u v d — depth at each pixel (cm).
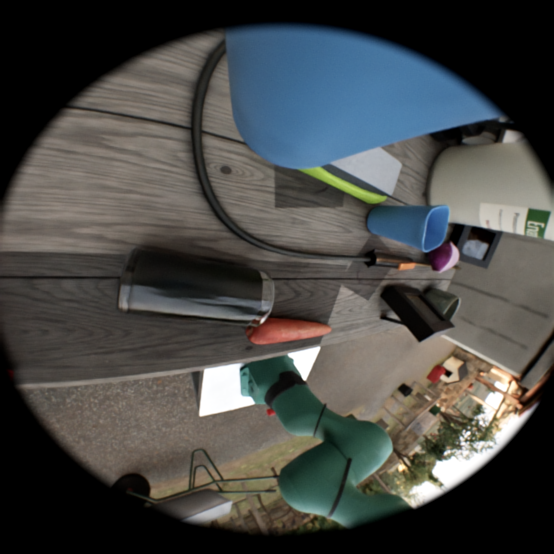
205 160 17.7
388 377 338.9
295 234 25.8
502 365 66.7
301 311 32.1
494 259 71.6
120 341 20.7
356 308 39.2
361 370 261.8
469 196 28.5
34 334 15.9
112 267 17.7
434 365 519.8
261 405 187.5
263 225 23.3
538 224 22.2
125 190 15.8
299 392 46.1
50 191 12.9
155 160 15.9
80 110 11.5
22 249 13.3
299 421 40.0
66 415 98.8
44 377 17.6
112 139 13.6
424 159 31.4
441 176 31.1
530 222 23.0
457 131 30.7
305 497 26.1
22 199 12.0
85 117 11.9
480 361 532.4
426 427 343.8
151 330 22.0
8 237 12.4
